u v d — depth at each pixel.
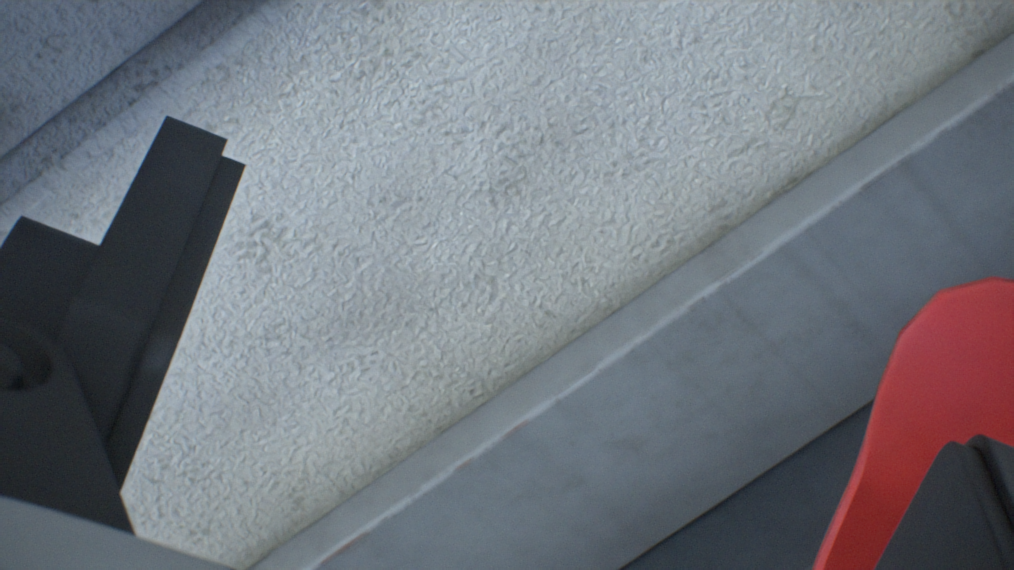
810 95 0.547
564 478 0.593
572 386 0.568
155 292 0.139
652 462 0.600
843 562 0.401
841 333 0.587
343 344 0.557
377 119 0.509
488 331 0.571
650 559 0.628
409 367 0.571
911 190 0.555
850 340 0.590
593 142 0.535
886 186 0.551
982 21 0.548
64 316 0.149
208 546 0.596
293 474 0.586
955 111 0.544
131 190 0.152
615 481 0.601
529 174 0.536
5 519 0.101
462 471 0.578
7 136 0.479
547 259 0.559
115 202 0.501
